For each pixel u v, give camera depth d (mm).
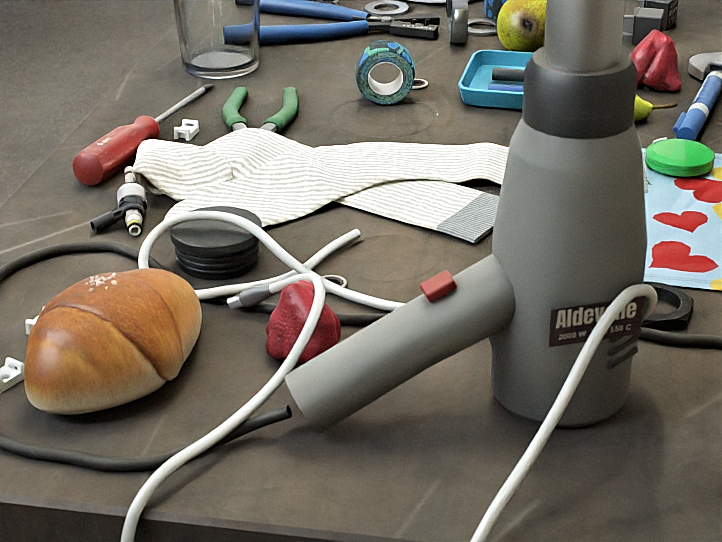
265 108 1137
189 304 780
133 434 729
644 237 693
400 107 1135
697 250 901
